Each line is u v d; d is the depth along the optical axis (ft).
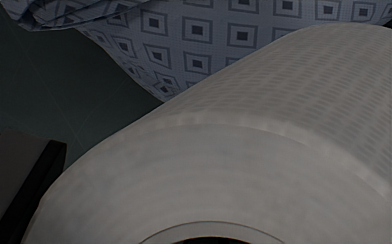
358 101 0.324
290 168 0.270
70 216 0.290
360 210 0.266
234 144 0.273
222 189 0.276
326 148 0.268
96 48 0.941
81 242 0.290
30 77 0.949
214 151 0.275
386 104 0.338
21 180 0.313
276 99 0.297
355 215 0.266
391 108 0.337
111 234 0.287
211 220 0.278
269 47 0.418
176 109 0.291
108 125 0.931
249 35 0.764
